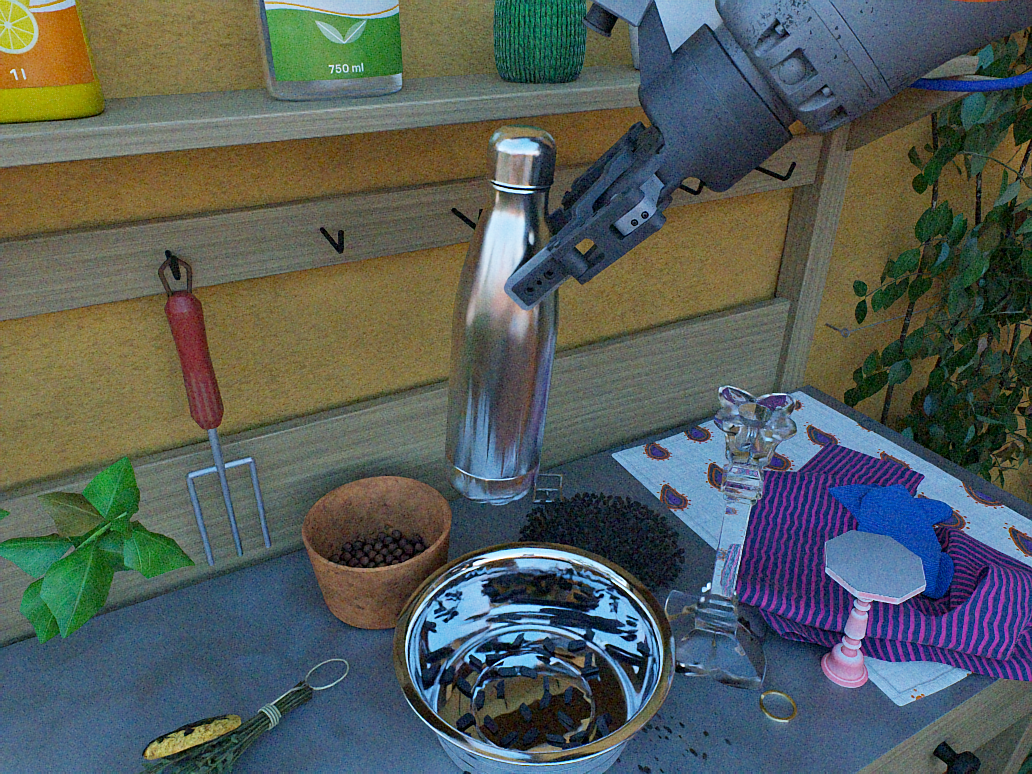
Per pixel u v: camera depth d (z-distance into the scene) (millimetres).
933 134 986
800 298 1012
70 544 472
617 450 954
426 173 728
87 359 653
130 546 463
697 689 637
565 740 586
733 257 984
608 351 902
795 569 748
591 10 378
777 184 916
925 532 785
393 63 534
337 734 600
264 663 662
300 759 581
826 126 368
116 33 562
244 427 753
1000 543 796
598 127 798
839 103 349
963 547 750
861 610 608
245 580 752
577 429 935
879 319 1207
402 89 572
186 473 708
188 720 612
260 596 733
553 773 525
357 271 738
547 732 596
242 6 593
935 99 812
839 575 577
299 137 491
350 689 638
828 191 944
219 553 764
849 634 624
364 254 698
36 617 450
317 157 672
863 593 563
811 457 937
